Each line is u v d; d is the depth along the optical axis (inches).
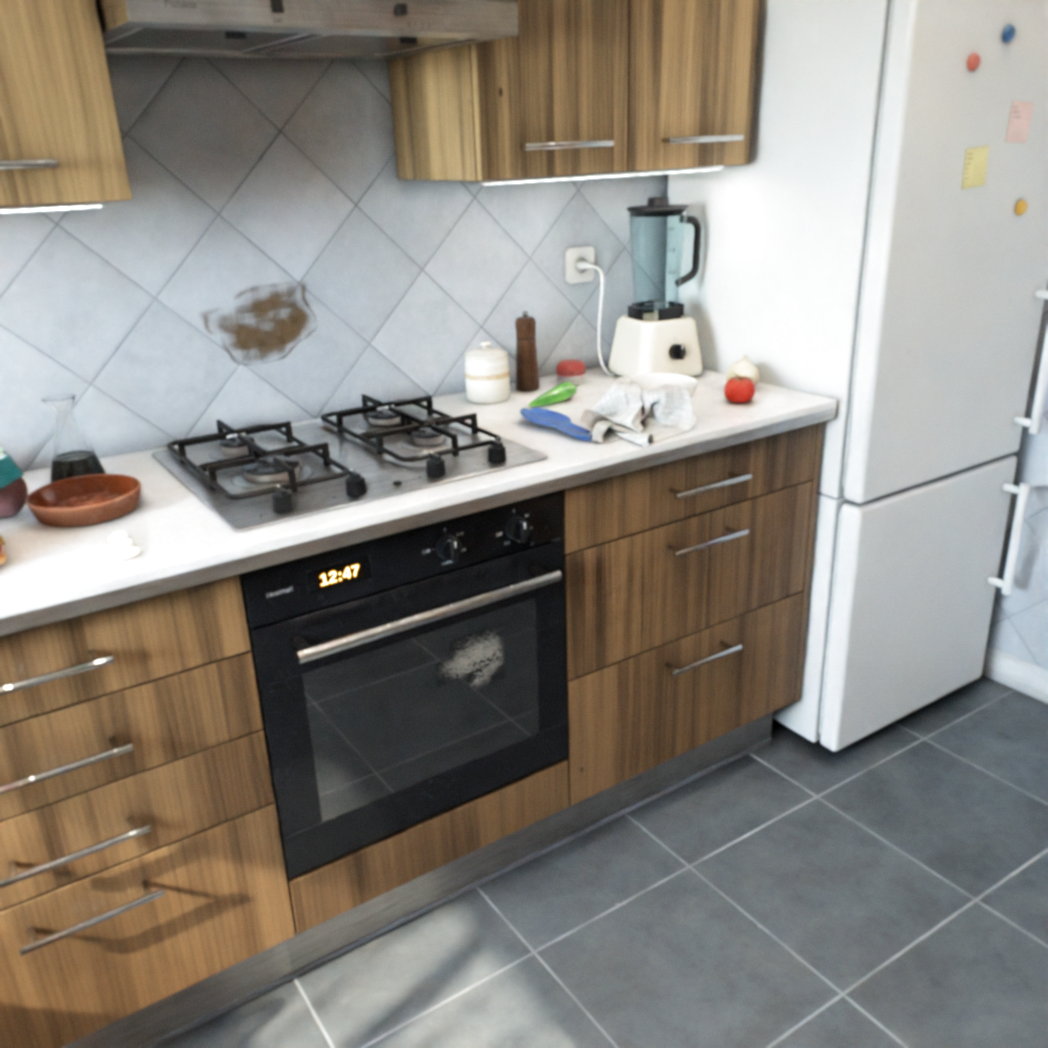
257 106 71.53
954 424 86.99
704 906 76.78
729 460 77.76
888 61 71.28
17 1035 58.02
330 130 74.97
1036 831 83.79
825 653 90.88
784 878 79.37
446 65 68.97
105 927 59.10
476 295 86.38
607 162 74.09
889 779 90.96
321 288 78.26
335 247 77.91
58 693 53.26
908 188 74.06
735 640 85.06
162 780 58.28
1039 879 78.52
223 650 57.96
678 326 87.96
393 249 80.71
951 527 91.84
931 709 101.63
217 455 70.93
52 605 50.49
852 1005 67.81
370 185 78.01
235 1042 66.71
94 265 68.63
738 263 87.83
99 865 57.66
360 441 73.59
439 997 69.51
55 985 58.41
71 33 52.64
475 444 69.80
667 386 74.83
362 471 66.76
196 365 74.56
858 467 81.96
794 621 89.06
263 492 61.81
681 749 85.36
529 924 75.61
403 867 71.17
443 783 70.82
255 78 70.90
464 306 86.03
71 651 52.97
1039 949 71.95
